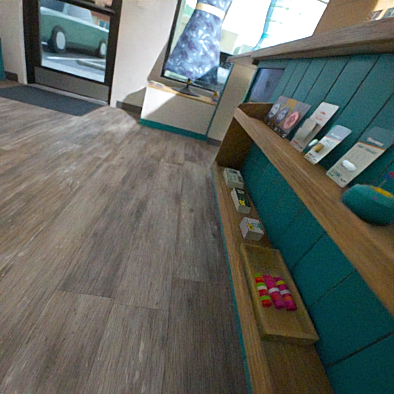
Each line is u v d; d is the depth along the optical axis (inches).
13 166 45.41
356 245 8.81
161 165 65.23
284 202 23.73
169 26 89.22
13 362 19.90
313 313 16.01
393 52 15.92
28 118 68.60
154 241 38.21
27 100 82.43
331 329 14.27
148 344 24.33
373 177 14.42
